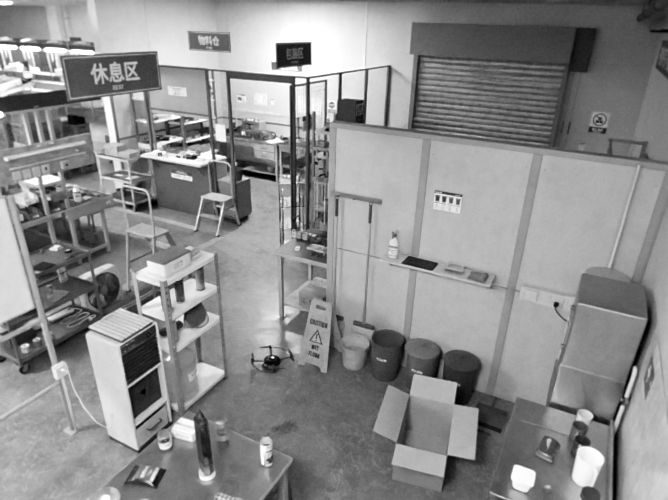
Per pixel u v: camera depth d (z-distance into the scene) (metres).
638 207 3.168
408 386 4.237
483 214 3.656
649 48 6.610
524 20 7.161
